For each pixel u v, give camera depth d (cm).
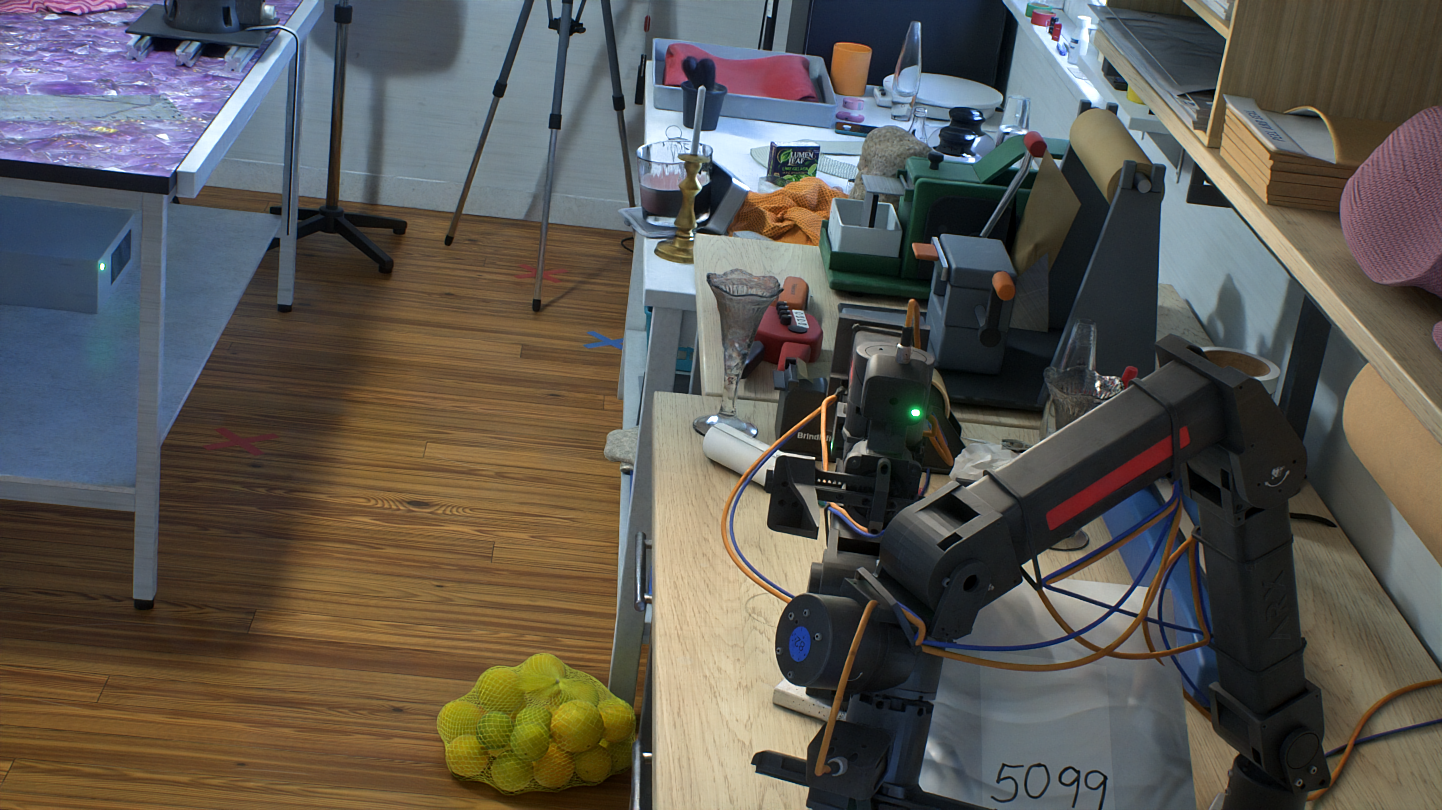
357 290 528.5
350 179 591.2
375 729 341.6
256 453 432.7
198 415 446.8
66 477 359.9
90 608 366.4
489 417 464.6
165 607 369.9
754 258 302.3
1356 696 201.3
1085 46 390.6
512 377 487.7
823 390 235.0
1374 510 234.7
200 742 332.0
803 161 382.4
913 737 145.3
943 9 458.4
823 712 184.4
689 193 333.7
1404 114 189.6
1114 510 225.6
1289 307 269.2
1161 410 147.5
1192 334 294.6
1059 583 176.3
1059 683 168.3
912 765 145.6
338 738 337.8
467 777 332.0
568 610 386.8
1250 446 149.5
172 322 431.0
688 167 332.4
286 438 441.5
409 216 588.0
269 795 320.9
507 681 334.8
